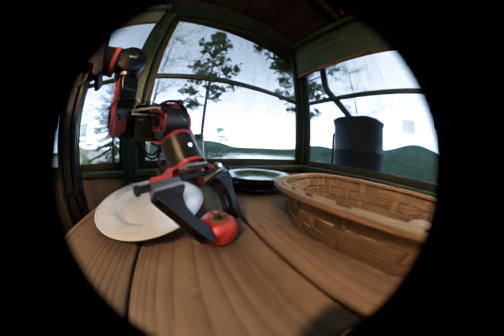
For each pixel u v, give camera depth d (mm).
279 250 155
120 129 179
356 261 99
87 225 96
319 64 674
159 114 160
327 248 143
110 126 192
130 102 224
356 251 100
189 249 145
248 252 153
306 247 155
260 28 644
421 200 89
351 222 105
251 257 143
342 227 116
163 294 65
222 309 65
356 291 56
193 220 127
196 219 131
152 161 580
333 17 306
